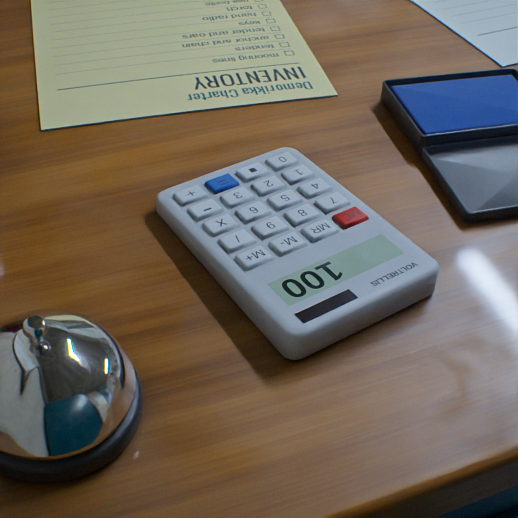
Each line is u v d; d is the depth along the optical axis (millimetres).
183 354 433
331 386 421
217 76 631
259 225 481
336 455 391
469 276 483
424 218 519
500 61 667
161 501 369
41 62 641
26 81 623
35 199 521
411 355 438
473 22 716
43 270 475
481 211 512
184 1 723
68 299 459
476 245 503
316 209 497
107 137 571
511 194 536
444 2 742
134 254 487
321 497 374
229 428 400
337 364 432
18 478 369
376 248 469
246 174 520
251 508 369
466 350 441
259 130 583
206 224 482
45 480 368
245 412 408
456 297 470
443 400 416
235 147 567
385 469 386
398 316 458
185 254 488
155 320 450
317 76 635
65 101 601
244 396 415
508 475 403
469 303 467
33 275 471
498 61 666
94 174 541
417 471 385
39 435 356
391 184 543
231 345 439
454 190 536
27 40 671
